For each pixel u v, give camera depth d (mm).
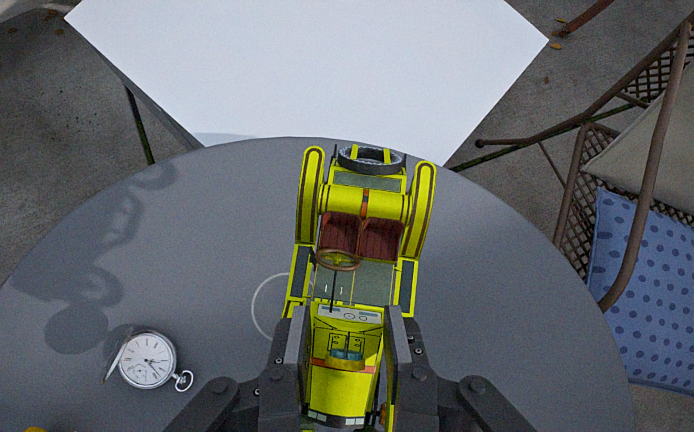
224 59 429
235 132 420
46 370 309
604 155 624
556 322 354
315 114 431
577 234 651
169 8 430
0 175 984
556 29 1191
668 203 638
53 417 304
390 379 151
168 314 324
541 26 1187
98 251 325
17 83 1017
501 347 346
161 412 314
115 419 310
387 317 163
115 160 1019
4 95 1010
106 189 332
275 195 344
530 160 1127
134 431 310
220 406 122
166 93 418
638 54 1214
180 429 114
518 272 356
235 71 428
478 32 462
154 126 1039
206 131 418
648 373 555
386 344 166
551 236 1105
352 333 172
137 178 335
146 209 333
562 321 354
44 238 321
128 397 313
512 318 350
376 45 447
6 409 301
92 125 1024
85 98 1031
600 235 598
